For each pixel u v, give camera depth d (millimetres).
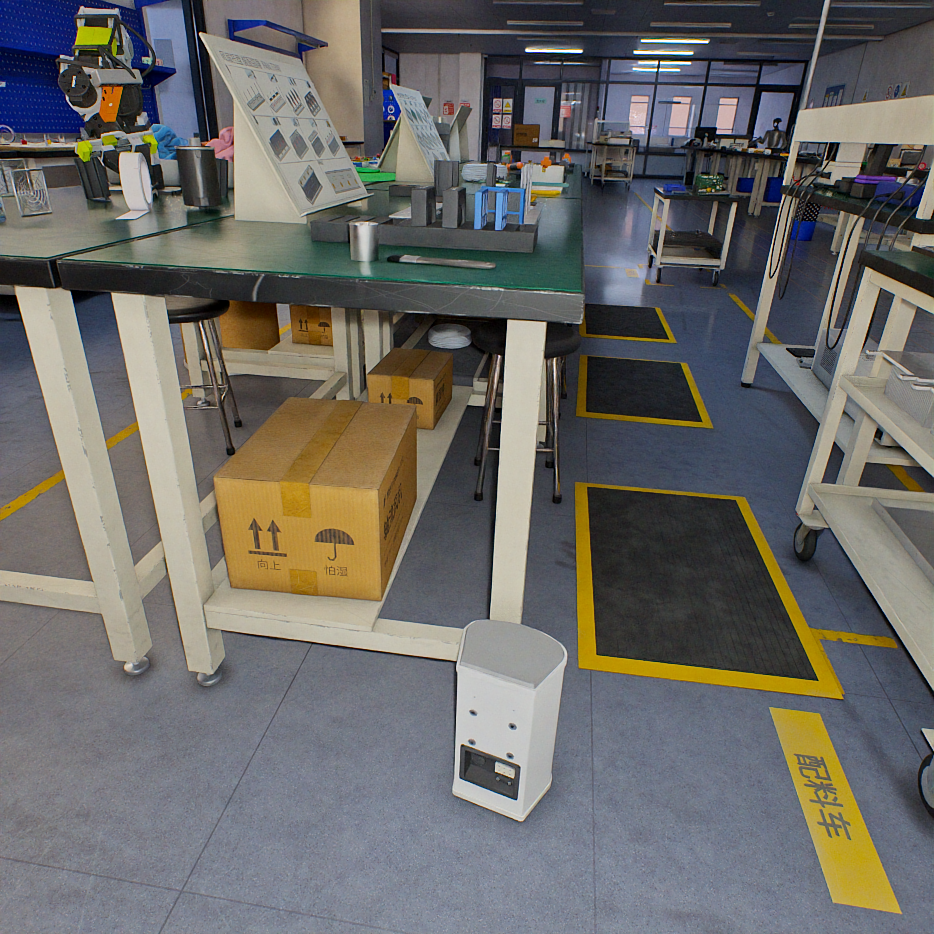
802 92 15942
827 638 1428
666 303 4277
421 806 1046
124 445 2175
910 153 5317
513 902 919
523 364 883
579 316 810
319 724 1183
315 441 1243
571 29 12283
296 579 1186
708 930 894
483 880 945
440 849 984
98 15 1433
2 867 942
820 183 2453
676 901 927
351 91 8206
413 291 828
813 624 1469
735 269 5478
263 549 1166
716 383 2902
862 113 1873
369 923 890
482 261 913
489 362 3073
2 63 3872
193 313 1913
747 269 5495
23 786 1057
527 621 1450
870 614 1506
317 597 1197
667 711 1234
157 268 866
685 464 2171
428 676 1295
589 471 2106
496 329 1815
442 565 1627
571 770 1113
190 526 1105
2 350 3020
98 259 888
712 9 9958
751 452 2270
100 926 877
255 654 1335
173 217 1301
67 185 4517
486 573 1603
